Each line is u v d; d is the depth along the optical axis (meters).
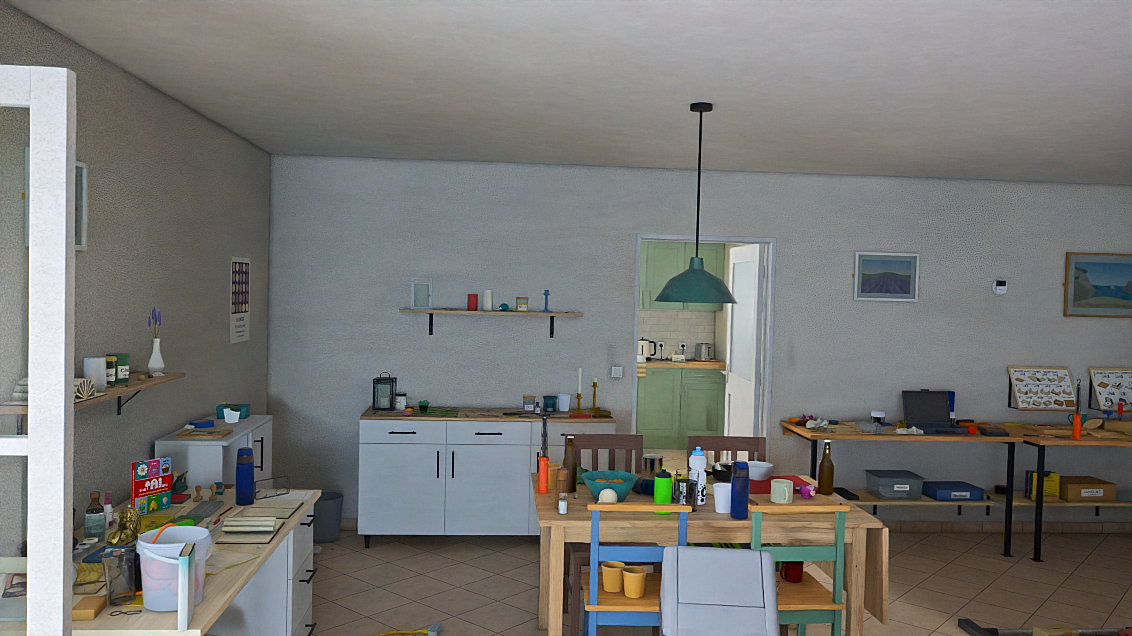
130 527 3.064
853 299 6.190
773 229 6.130
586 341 6.057
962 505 6.301
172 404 4.177
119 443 3.596
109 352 3.484
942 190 6.213
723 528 3.622
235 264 5.123
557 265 6.024
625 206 6.046
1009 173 5.889
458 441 5.541
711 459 8.292
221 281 4.875
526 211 5.996
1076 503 5.986
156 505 3.485
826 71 3.299
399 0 2.594
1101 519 6.384
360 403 5.954
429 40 3.014
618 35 2.897
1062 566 5.559
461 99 3.966
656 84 3.579
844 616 4.604
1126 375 6.319
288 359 5.908
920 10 2.565
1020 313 6.286
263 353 5.788
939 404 6.007
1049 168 5.617
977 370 6.276
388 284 5.942
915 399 6.002
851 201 6.166
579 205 6.022
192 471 3.929
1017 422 6.312
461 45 3.067
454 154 5.661
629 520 3.536
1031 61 3.088
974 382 6.277
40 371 1.825
